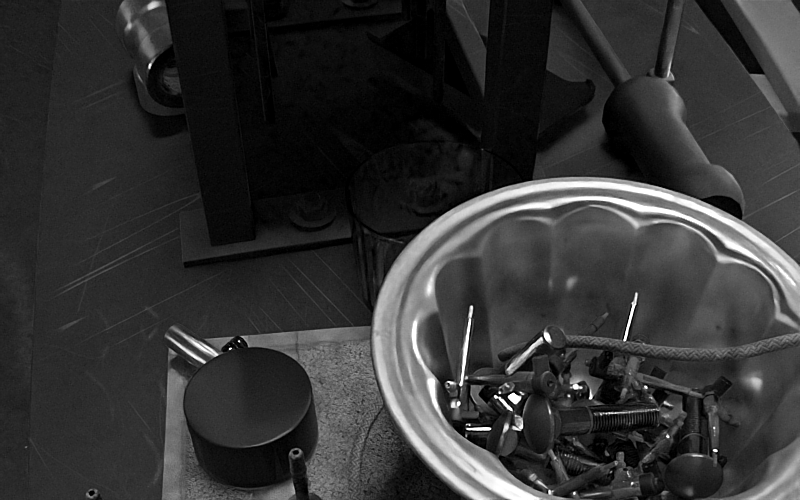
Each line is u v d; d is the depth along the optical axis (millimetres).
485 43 584
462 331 411
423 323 366
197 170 465
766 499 320
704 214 393
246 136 565
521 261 410
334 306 490
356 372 462
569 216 398
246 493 428
